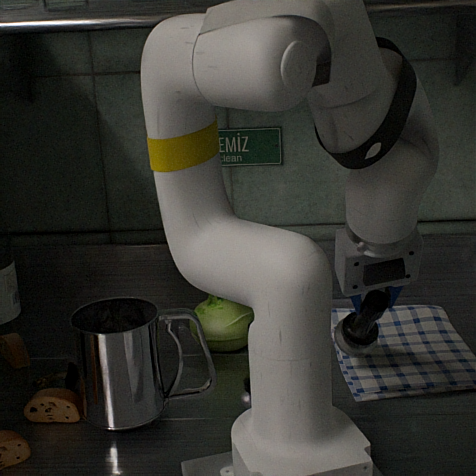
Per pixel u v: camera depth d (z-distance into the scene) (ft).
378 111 2.713
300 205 4.526
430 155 3.038
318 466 2.713
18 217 4.634
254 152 4.437
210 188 2.834
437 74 4.265
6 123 4.466
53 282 4.698
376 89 2.678
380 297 3.549
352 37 2.544
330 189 4.489
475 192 4.452
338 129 2.738
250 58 2.331
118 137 4.458
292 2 2.395
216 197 2.860
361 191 2.944
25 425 3.602
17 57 4.196
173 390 3.599
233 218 2.864
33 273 4.686
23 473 3.281
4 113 4.449
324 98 2.677
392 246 3.107
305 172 4.466
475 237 4.484
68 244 4.669
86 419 3.513
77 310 3.525
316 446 2.798
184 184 2.770
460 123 4.339
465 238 4.489
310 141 4.411
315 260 2.621
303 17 2.398
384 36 4.218
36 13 3.626
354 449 2.790
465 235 4.491
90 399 3.445
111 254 4.625
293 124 4.387
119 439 3.468
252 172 4.481
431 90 4.293
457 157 4.397
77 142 4.479
